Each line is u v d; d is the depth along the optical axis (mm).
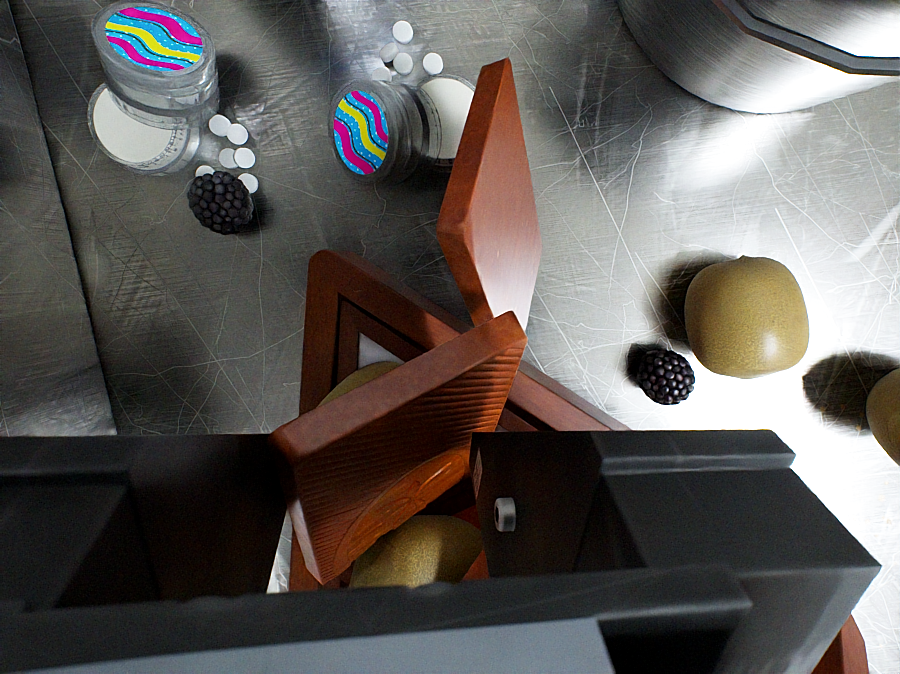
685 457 61
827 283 237
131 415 237
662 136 227
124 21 187
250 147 224
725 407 243
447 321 205
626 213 231
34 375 199
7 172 200
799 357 204
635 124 226
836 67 136
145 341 233
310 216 228
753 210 232
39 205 212
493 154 143
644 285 235
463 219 125
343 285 195
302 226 228
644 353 239
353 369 201
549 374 239
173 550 61
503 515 97
